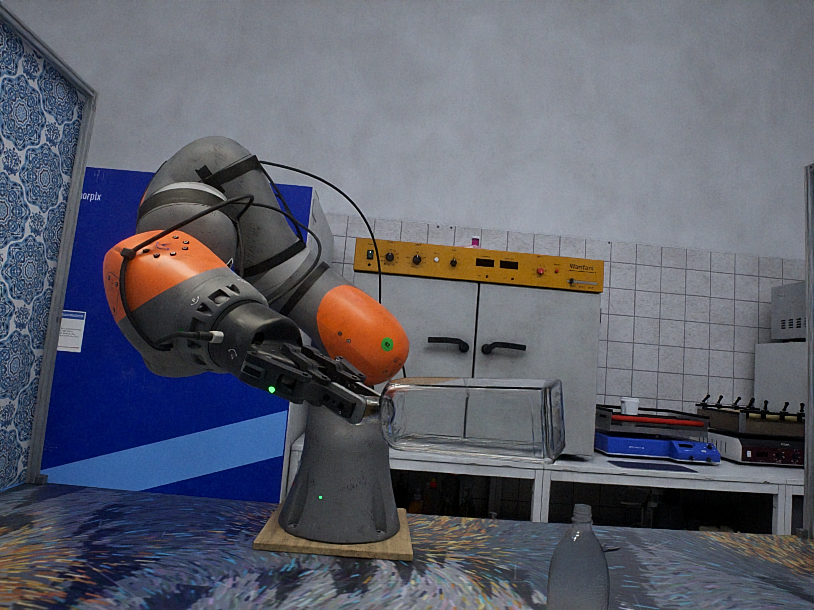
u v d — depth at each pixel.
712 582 0.896
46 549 0.798
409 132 2.974
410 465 1.969
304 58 2.993
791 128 3.097
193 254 0.556
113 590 0.692
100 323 1.871
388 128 2.971
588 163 3.006
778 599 0.836
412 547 0.968
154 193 0.737
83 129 1.228
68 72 1.130
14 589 0.662
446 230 2.914
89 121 1.229
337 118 2.963
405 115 2.984
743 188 3.038
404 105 2.990
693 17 3.145
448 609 0.730
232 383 1.871
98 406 1.839
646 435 2.356
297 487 0.983
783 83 3.127
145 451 1.830
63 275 1.187
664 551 1.049
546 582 0.852
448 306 2.121
